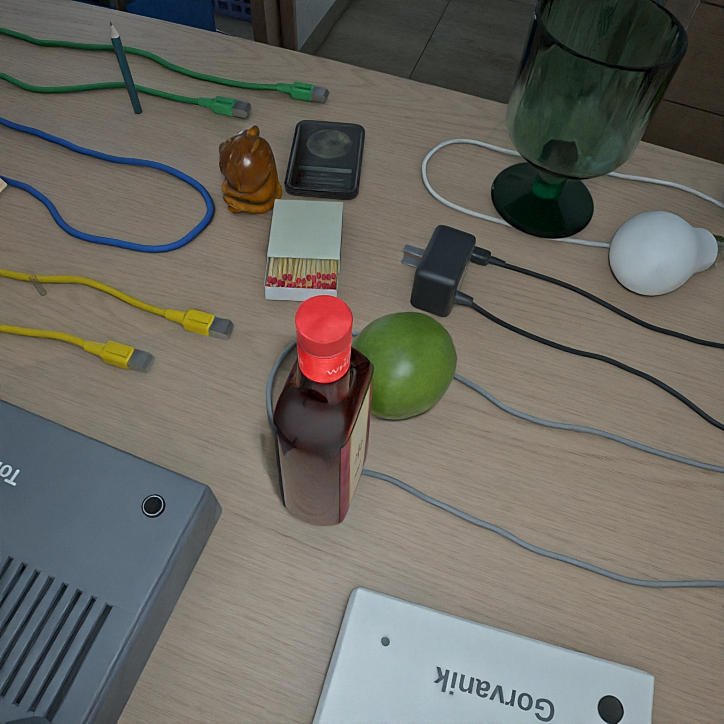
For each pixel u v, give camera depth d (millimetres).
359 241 458
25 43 572
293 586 329
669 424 390
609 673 270
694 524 356
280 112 531
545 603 330
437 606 327
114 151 497
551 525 353
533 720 259
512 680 267
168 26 593
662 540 351
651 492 366
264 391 390
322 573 334
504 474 368
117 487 304
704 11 1112
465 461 371
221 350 404
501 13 1968
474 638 276
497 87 1757
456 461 371
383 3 1965
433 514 353
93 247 444
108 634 269
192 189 478
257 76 556
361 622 277
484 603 329
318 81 556
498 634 277
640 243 400
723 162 1353
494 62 1821
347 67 569
